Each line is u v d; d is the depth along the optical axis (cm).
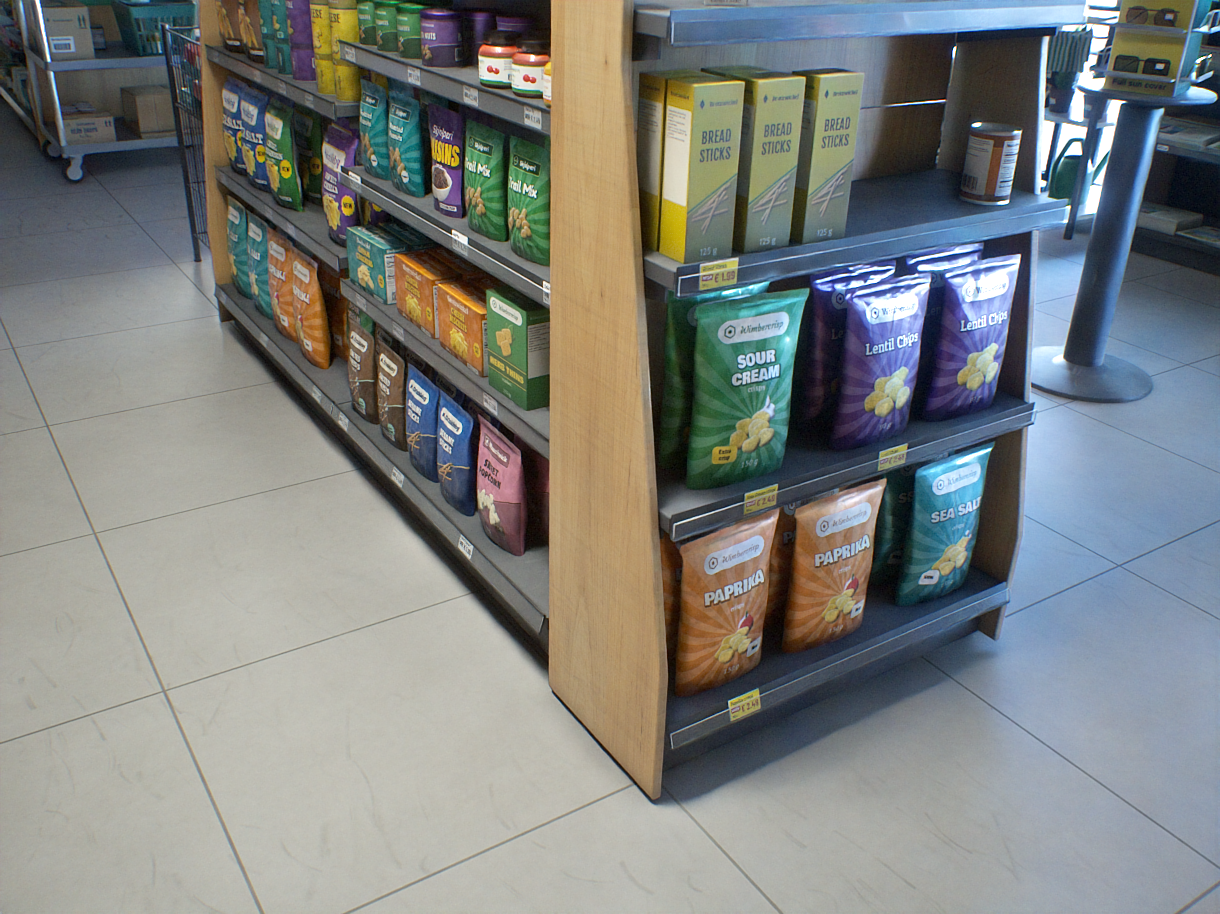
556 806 168.9
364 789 170.9
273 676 194.3
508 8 224.7
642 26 130.7
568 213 150.7
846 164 147.0
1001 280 175.8
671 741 164.9
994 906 154.6
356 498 251.0
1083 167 446.7
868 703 192.6
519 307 184.9
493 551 206.7
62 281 376.9
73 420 282.2
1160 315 379.4
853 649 182.8
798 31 136.9
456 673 196.6
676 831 165.2
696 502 154.3
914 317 167.3
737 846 162.9
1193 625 216.4
